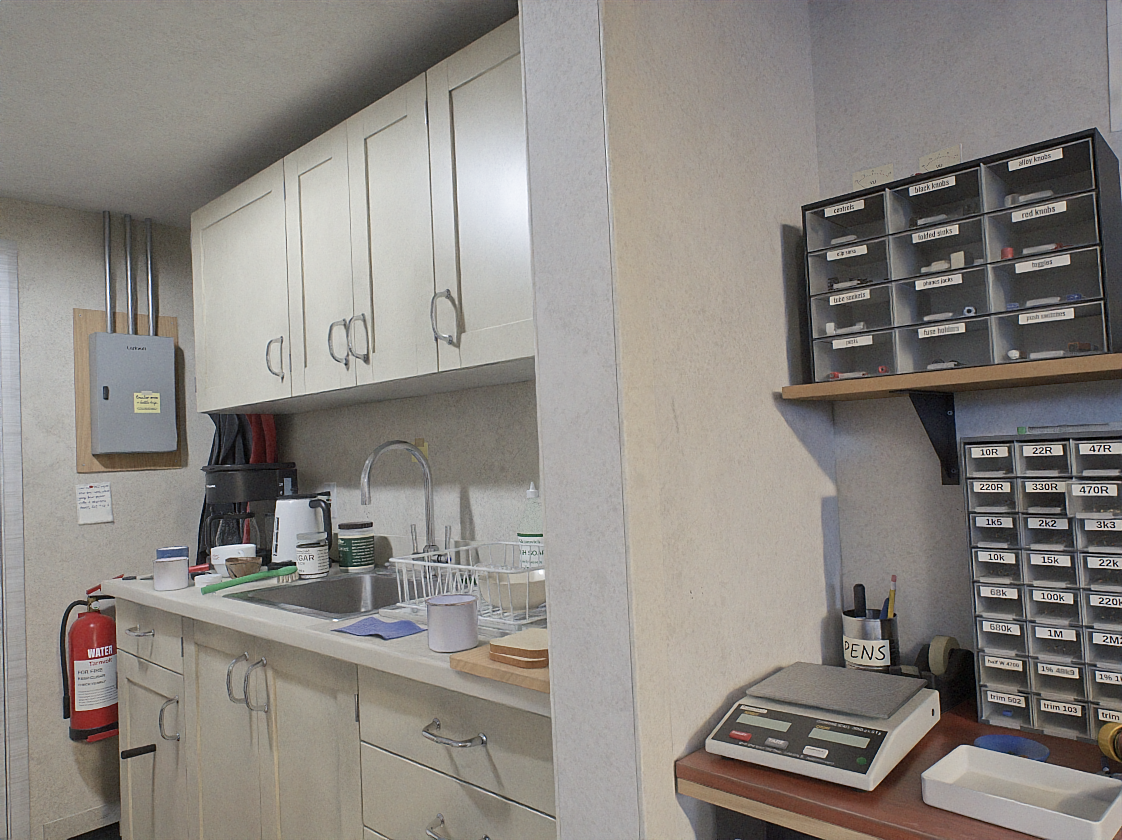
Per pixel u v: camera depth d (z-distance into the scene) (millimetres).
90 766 2663
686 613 948
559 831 941
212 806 1853
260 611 1675
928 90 1175
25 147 2198
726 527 1025
